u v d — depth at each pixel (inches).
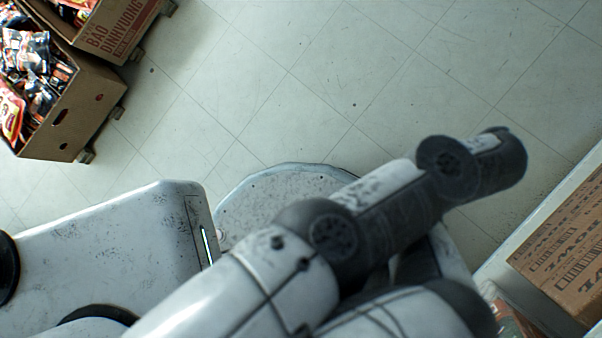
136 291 15.85
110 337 14.56
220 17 61.41
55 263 17.12
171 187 16.12
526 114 48.20
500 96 49.17
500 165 5.50
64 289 16.90
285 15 58.24
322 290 3.82
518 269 35.27
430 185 4.90
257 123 58.52
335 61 55.61
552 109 47.42
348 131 54.48
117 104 65.09
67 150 63.33
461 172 5.15
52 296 17.07
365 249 4.33
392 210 4.61
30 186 70.63
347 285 4.20
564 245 30.28
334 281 3.98
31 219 70.11
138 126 64.65
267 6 59.18
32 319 17.31
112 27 58.21
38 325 17.19
